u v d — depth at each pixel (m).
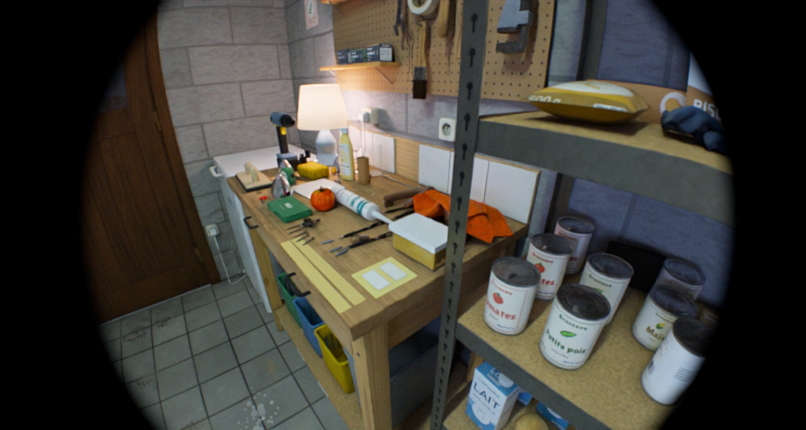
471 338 0.484
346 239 0.712
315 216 0.829
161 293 1.657
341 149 1.076
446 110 0.913
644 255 0.532
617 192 0.607
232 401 1.149
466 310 0.524
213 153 1.621
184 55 1.345
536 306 0.531
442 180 0.985
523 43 0.588
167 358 1.309
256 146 1.774
